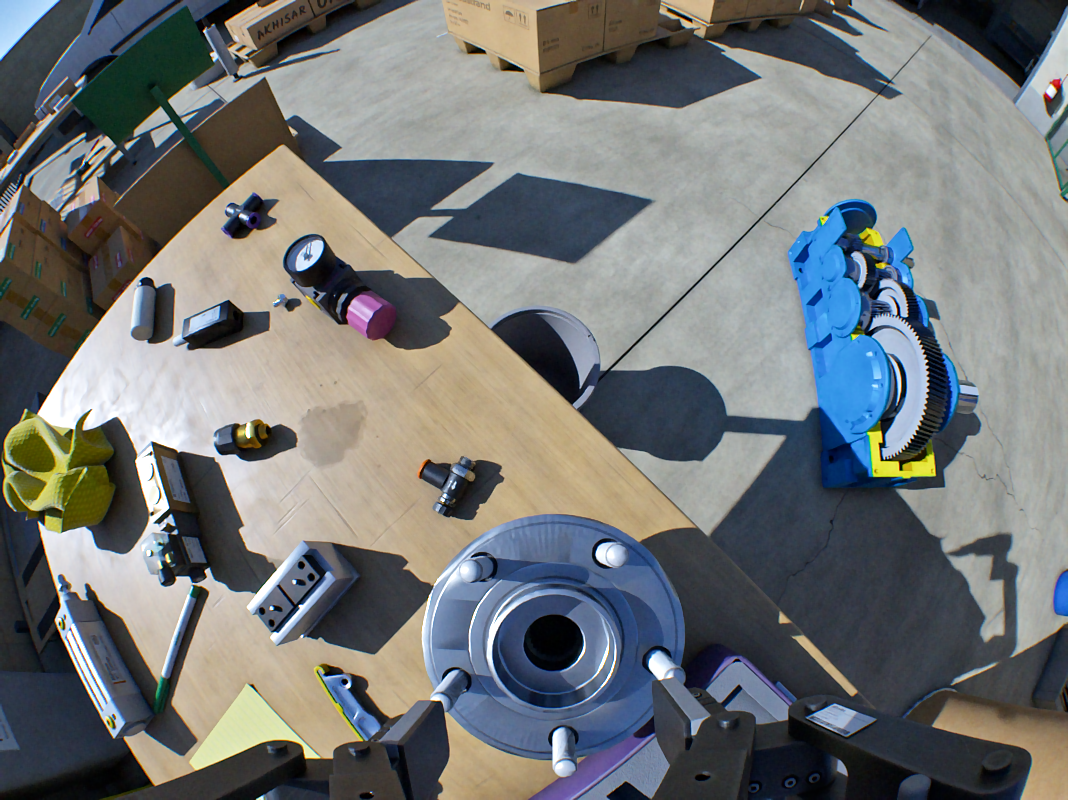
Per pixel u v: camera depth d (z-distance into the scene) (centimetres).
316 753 24.7
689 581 27.8
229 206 40.5
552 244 142.2
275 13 190.9
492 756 24.6
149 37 62.7
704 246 139.0
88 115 66.2
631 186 149.2
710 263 136.6
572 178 151.8
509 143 160.5
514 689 19.3
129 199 102.6
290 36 232.7
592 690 18.9
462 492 29.8
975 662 82.0
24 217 88.0
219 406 34.5
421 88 180.5
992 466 104.5
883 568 100.8
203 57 87.9
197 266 40.4
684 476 115.8
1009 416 109.2
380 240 38.6
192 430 33.9
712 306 131.5
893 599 97.0
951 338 122.2
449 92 177.0
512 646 21.3
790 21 197.8
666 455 118.0
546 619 27.8
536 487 30.7
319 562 26.7
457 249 144.1
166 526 27.1
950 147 162.8
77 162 234.5
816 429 116.7
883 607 96.8
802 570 104.3
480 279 139.4
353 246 38.7
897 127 165.5
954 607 91.5
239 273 39.2
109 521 31.6
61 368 148.6
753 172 150.3
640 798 20.4
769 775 5.7
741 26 196.1
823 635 97.2
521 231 144.7
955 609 91.2
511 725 19.6
